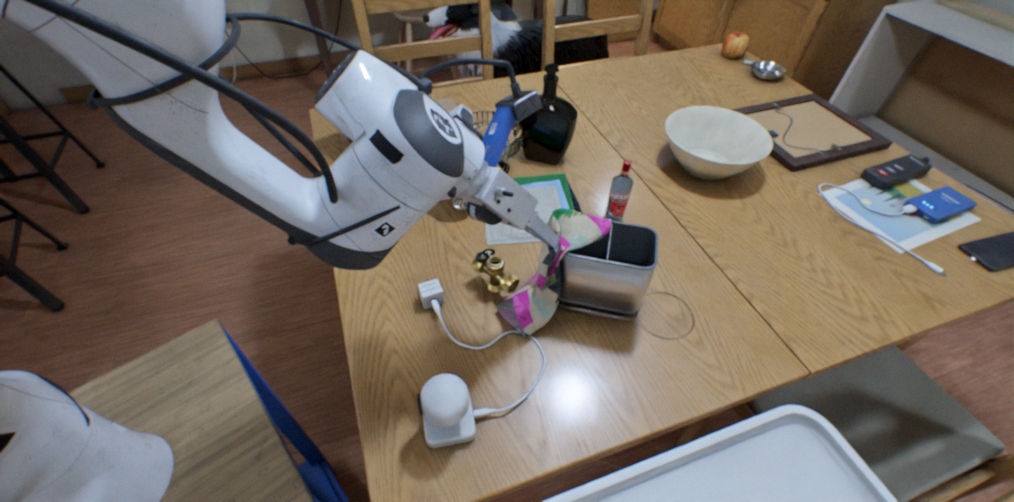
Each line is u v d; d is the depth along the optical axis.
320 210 0.423
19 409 0.433
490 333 0.783
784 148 1.135
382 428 0.672
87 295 1.763
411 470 0.634
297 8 2.737
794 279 0.871
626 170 0.856
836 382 1.052
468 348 0.764
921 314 0.821
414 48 1.471
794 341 0.780
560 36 1.589
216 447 0.648
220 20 0.304
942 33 1.771
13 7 0.246
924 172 1.080
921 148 2.220
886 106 2.394
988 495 1.332
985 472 0.965
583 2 3.305
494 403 0.701
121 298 1.755
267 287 1.800
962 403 1.518
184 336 0.768
